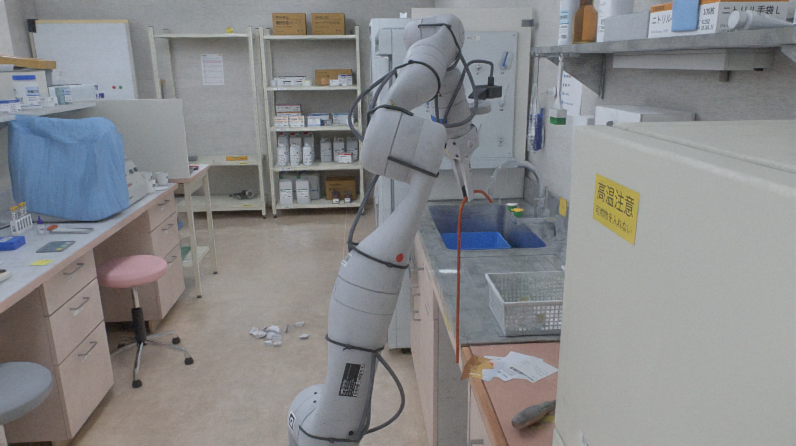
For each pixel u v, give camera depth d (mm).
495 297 1458
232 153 6025
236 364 2971
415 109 2583
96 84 5525
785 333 351
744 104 1184
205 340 3232
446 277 1763
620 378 582
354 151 5940
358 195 6144
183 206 5651
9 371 1867
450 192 2709
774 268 359
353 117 5940
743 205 387
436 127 776
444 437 2024
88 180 2635
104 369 2556
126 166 3057
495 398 1130
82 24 5376
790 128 616
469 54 2536
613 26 1366
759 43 807
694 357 450
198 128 5932
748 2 962
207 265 4429
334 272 4252
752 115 1161
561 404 762
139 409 2594
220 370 2915
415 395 2678
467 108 1077
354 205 5793
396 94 833
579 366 693
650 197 511
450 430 2019
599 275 626
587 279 660
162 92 5784
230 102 5887
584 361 677
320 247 4828
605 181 602
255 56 5787
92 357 2448
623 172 561
